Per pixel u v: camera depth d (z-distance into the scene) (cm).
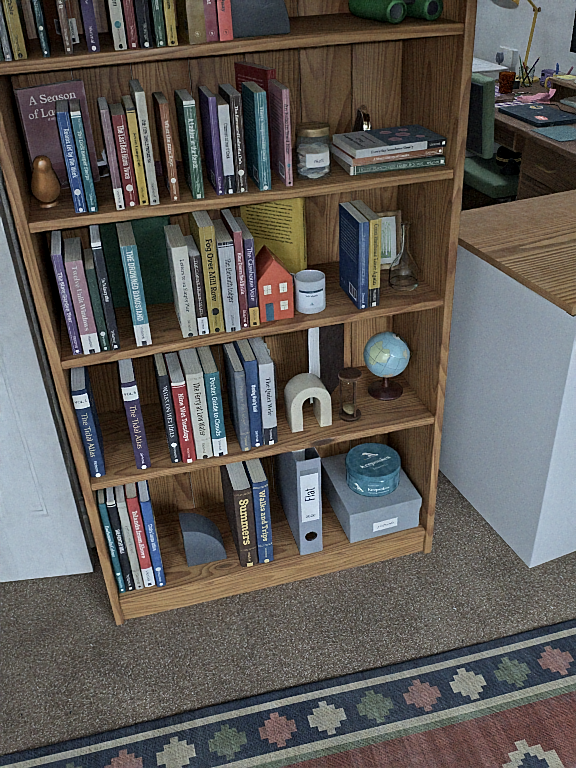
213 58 151.9
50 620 190.6
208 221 144.5
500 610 187.2
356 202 160.3
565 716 161.2
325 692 169.1
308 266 181.1
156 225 157.4
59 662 179.6
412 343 186.3
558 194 218.0
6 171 125.7
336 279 174.1
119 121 128.7
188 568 192.7
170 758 157.1
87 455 162.8
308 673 174.2
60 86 138.8
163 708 167.9
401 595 192.9
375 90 164.0
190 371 159.5
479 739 157.7
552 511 189.1
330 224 177.9
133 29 121.3
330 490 208.1
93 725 164.9
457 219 153.2
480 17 434.8
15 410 173.9
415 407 184.1
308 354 179.4
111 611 192.4
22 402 172.0
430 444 186.2
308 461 178.9
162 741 160.5
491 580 195.7
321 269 179.3
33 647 183.6
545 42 377.8
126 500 172.3
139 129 130.4
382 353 179.4
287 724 162.8
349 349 198.1
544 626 182.4
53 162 144.2
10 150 124.4
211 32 125.2
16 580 201.6
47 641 185.0
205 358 164.9
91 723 165.4
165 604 190.6
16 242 164.5
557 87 339.0
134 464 169.6
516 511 197.9
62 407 152.0
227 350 169.0
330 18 146.2
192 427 166.6
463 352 204.3
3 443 179.1
